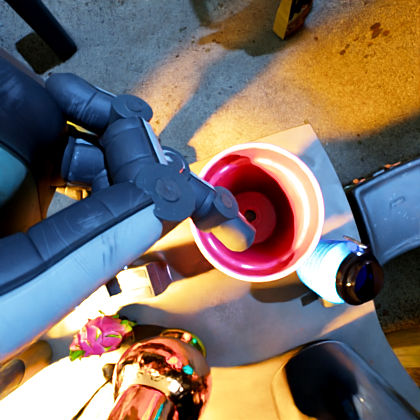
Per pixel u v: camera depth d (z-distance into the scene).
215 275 0.314
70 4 1.641
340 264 0.179
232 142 1.304
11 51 1.680
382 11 1.253
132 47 1.521
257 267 0.217
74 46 1.580
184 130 1.349
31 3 1.381
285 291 0.300
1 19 1.702
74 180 0.061
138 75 1.461
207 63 1.388
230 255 0.229
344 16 1.286
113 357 0.323
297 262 0.184
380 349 0.267
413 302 1.061
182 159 0.093
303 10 1.227
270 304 0.301
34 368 0.315
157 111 1.390
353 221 0.294
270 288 0.303
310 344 0.285
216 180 0.231
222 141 1.312
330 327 0.284
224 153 0.197
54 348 0.341
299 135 0.316
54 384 0.334
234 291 0.309
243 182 0.278
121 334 0.285
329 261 0.201
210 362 0.303
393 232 0.592
